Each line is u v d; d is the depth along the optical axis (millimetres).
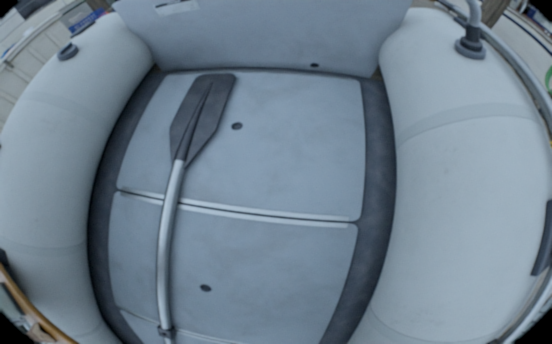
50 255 190
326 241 367
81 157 317
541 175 86
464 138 175
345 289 339
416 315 129
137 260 360
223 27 350
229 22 332
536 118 100
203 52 453
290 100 468
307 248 365
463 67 172
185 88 498
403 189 278
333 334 290
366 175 417
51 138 232
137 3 214
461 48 158
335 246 363
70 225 276
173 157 414
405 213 253
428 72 225
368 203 398
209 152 434
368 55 399
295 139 435
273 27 347
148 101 508
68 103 252
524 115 110
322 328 292
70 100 255
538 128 97
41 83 189
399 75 296
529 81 89
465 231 145
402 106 295
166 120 467
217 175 417
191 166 426
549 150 85
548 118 75
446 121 199
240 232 380
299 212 388
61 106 239
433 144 219
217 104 452
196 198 404
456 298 104
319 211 387
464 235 144
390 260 249
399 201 286
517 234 89
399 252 232
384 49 339
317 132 439
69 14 801
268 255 363
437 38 201
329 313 309
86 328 144
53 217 231
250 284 343
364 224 385
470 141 167
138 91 527
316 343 272
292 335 288
